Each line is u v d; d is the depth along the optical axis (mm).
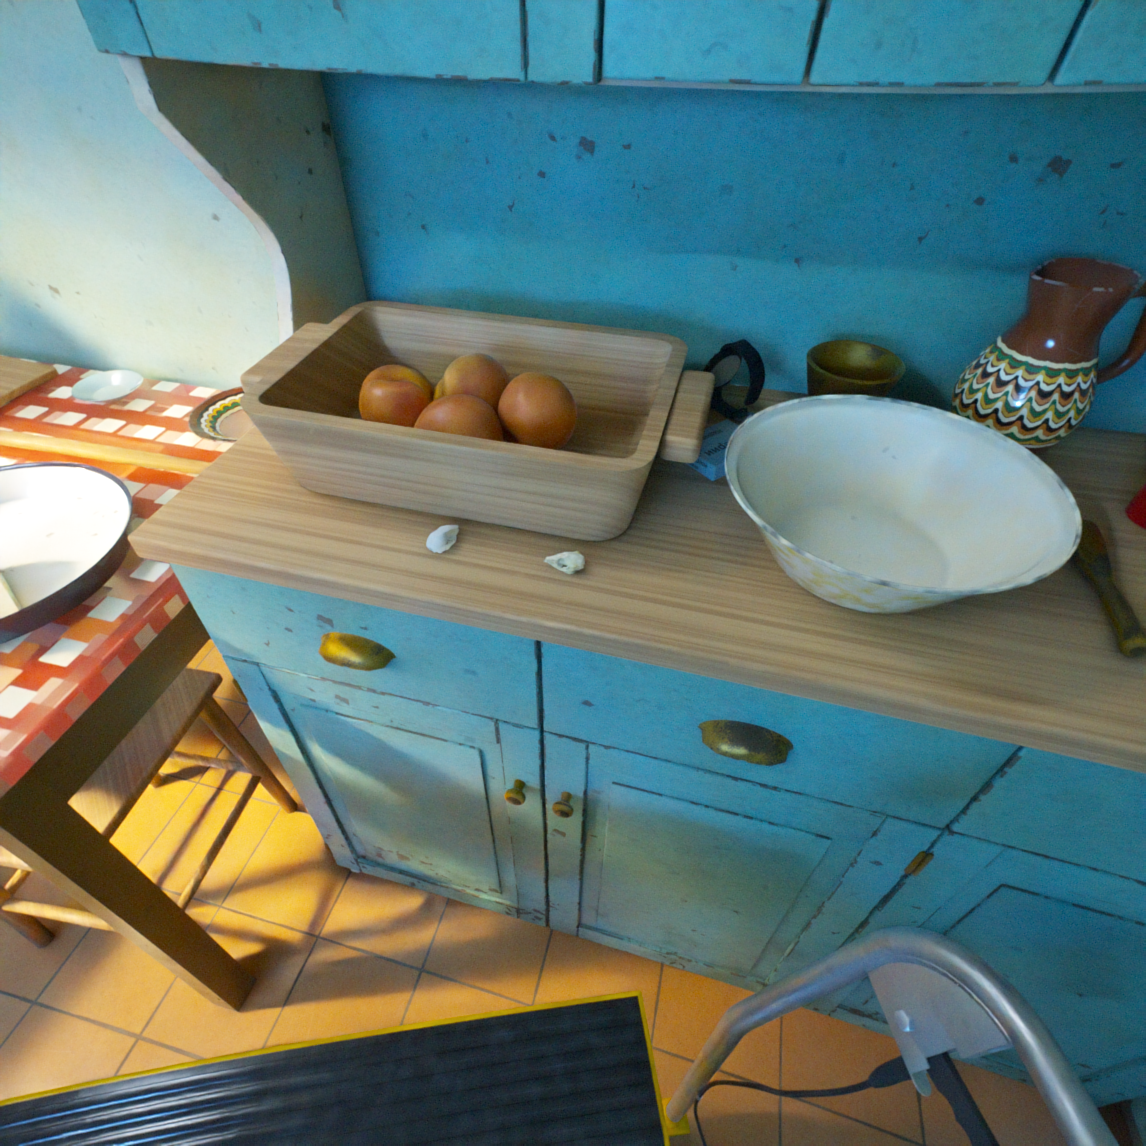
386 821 1024
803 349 811
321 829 1117
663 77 444
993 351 680
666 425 613
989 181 658
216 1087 548
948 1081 415
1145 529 656
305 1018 1124
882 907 777
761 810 708
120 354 1139
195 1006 1139
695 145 700
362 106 762
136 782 938
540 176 760
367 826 1060
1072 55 392
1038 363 646
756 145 686
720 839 780
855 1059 1085
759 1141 1015
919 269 723
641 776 727
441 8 452
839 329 785
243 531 660
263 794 1405
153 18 506
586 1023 574
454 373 683
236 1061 559
